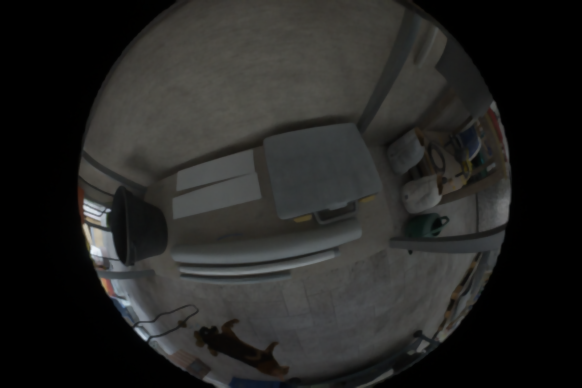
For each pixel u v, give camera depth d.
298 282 0.597
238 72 0.244
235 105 0.342
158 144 0.336
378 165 0.768
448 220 0.406
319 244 0.398
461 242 0.105
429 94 0.334
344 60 0.254
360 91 0.370
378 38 0.165
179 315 0.451
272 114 0.422
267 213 0.427
